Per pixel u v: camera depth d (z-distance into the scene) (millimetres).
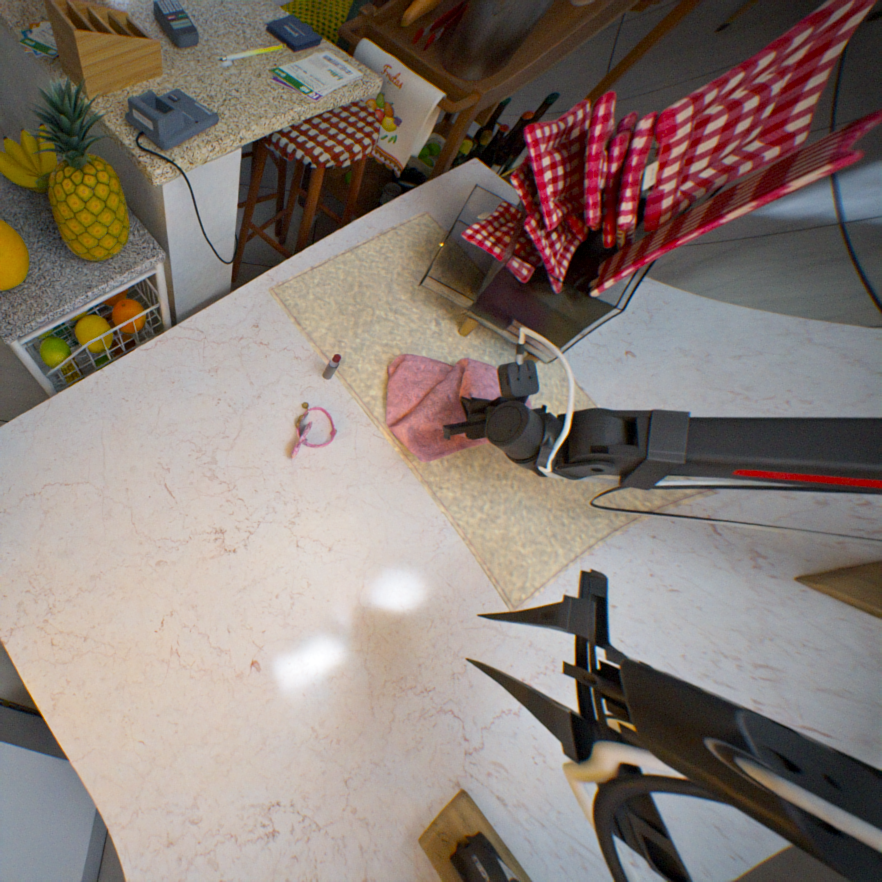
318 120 1139
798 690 637
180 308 1018
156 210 784
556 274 656
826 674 645
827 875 1192
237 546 708
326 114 1148
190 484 746
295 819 570
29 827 904
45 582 697
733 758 252
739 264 1764
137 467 759
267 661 649
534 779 586
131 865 559
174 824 572
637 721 284
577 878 566
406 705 618
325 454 759
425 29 1126
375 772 587
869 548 697
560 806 580
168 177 701
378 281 879
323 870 554
